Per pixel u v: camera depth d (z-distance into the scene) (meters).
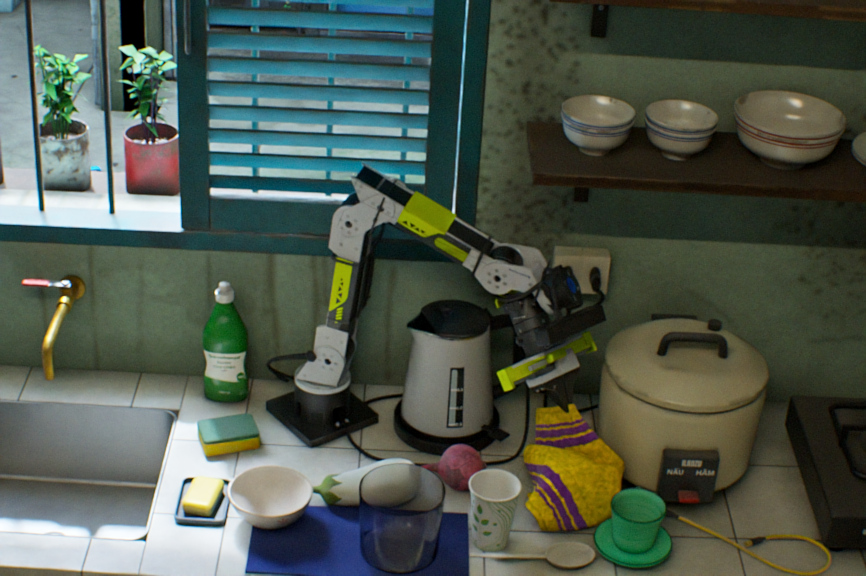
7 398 2.610
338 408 2.609
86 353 2.692
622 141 2.329
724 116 2.454
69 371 2.695
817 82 2.421
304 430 2.547
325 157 2.502
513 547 2.327
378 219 2.363
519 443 2.570
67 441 2.642
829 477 2.374
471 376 2.486
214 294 2.629
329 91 2.450
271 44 2.420
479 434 2.543
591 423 2.632
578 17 2.377
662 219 2.546
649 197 2.527
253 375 2.709
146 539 2.319
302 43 2.415
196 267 2.604
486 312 2.518
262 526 2.289
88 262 2.602
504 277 2.345
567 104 2.366
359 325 2.655
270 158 2.507
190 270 2.607
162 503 2.379
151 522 2.338
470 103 2.448
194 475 2.448
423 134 5.648
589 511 2.351
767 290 2.610
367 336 2.666
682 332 2.382
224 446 2.494
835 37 2.383
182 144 2.492
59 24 6.518
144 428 2.626
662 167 2.327
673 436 2.357
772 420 2.662
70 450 2.652
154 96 2.743
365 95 2.457
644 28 2.383
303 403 2.559
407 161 2.503
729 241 2.564
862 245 2.564
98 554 2.261
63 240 2.580
